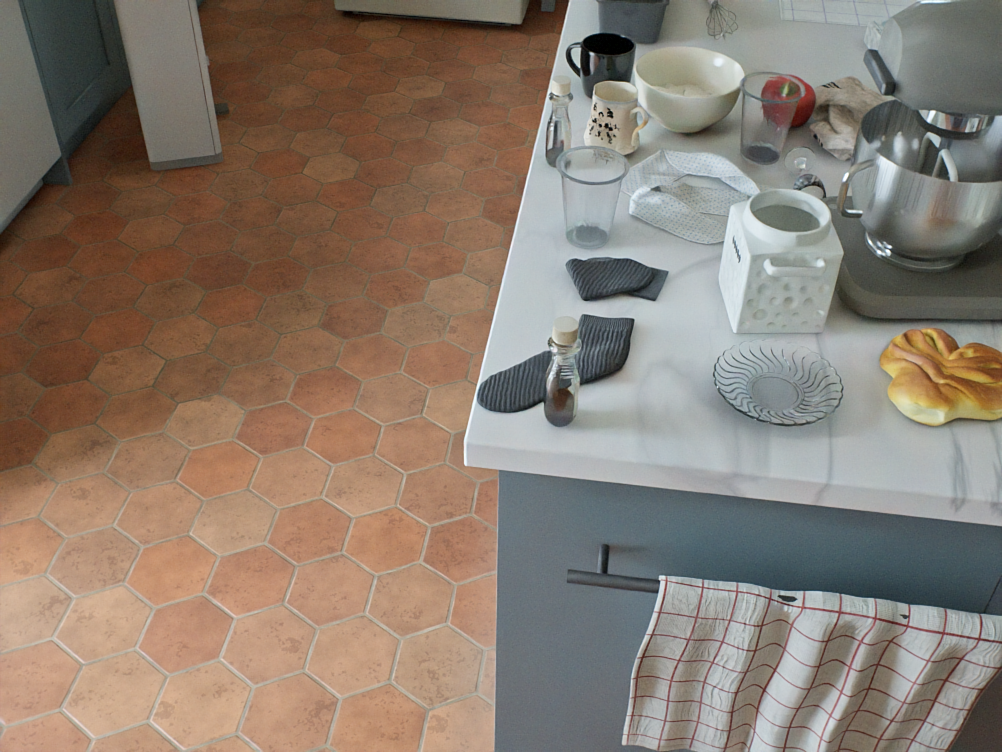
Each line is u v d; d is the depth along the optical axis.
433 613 2.130
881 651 1.290
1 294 2.839
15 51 2.869
